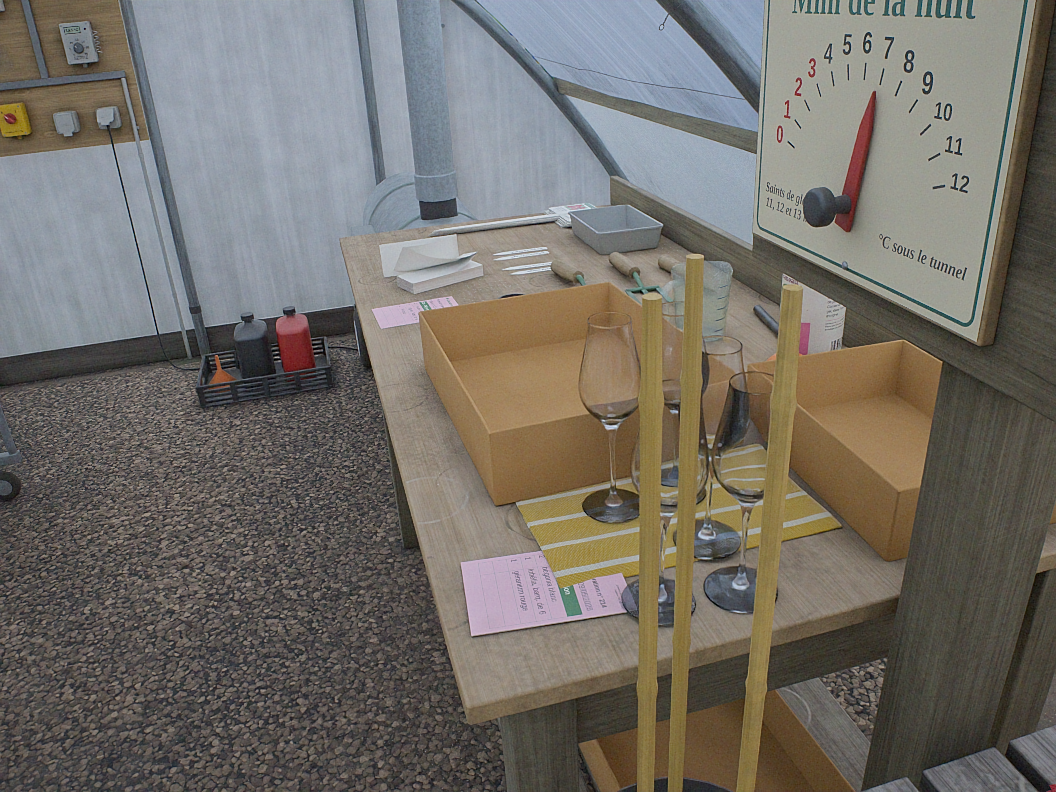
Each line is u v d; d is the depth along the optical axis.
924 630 0.680
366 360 3.298
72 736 1.715
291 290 3.605
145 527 2.419
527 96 3.535
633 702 0.762
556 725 0.726
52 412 3.167
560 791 0.764
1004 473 0.580
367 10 3.228
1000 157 0.487
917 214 0.566
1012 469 0.581
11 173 3.121
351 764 1.625
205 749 1.673
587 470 0.914
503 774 1.587
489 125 3.540
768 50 0.708
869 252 0.624
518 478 0.891
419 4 2.328
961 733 0.703
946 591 0.646
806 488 0.897
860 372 1.046
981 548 0.607
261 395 3.179
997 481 0.581
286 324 3.193
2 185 3.129
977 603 0.633
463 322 1.228
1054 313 0.483
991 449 0.575
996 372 0.536
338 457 2.735
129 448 2.868
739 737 1.303
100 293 3.393
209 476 2.667
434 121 2.472
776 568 0.377
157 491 2.599
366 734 1.692
